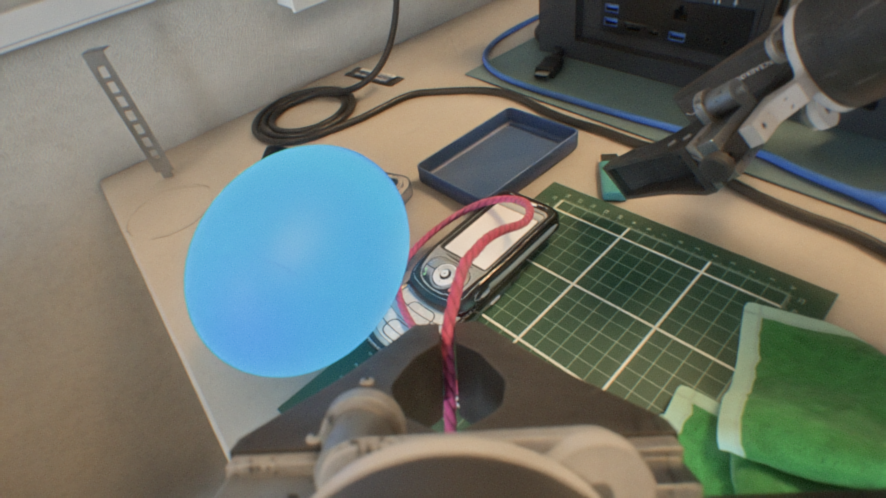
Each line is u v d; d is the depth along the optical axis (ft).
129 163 1.635
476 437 0.228
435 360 0.499
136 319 1.909
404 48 1.984
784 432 0.586
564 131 1.275
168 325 1.055
